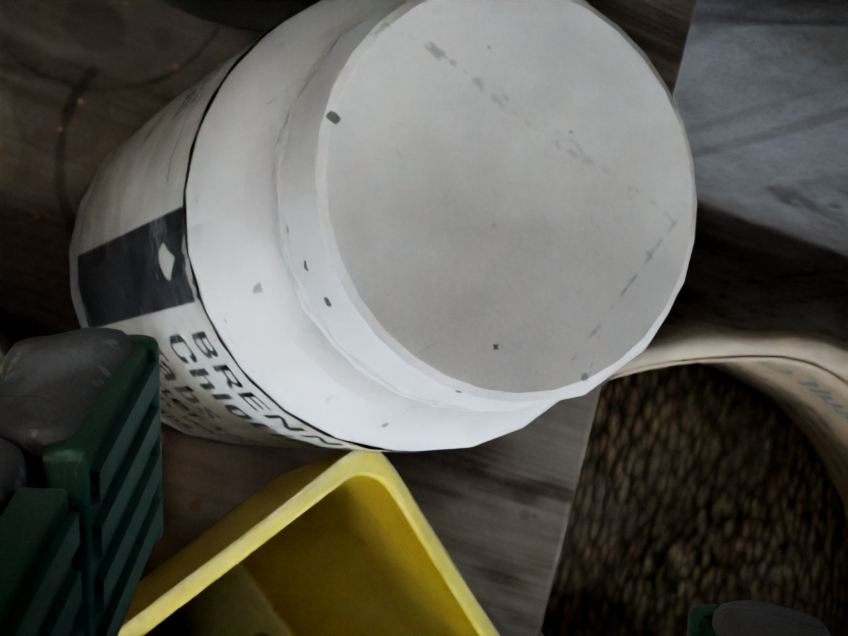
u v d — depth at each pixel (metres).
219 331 0.277
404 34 0.247
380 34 0.245
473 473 0.418
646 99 0.264
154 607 0.293
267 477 0.395
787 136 0.819
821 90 0.747
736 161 0.879
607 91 0.261
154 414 0.145
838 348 0.963
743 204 0.953
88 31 0.383
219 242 0.265
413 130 0.246
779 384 1.049
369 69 0.244
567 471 0.430
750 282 1.128
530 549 0.424
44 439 0.120
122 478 0.130
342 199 0.241
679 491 1.064
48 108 0.378
